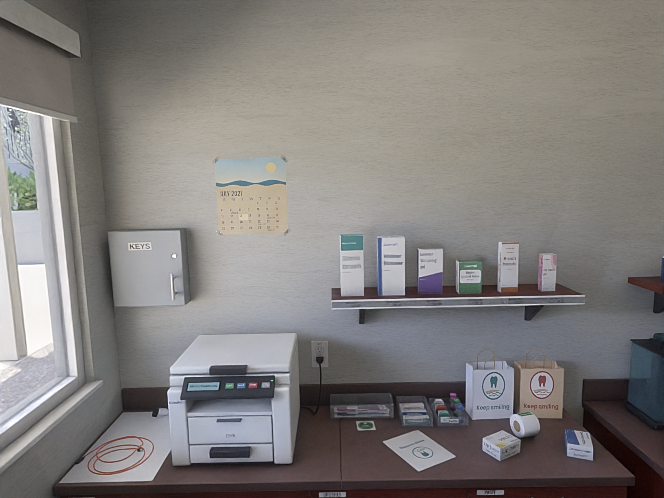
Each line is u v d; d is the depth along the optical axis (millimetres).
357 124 1808
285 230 1865
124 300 1829
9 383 4465
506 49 1767
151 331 1927
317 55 1775
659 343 1712
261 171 1835
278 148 1823
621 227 1854
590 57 1769
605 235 1858
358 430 1742
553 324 1909
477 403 1795
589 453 1526
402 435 1699
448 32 1760
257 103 1801
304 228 1864
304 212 1856
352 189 1842
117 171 1840
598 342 1918
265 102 1800
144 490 1461
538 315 1904
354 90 1791
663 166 1821
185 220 1864
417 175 1833
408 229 1862
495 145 1815
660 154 1815
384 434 1712
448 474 1470
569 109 1795
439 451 1593
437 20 1755
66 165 1640
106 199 1855
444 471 1486
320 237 1869
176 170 1838
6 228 4992
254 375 1524
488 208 1848
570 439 1571
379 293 1745
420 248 1871
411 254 1875
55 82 1485
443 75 1781
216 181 1841
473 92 1789
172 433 1520
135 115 1811
